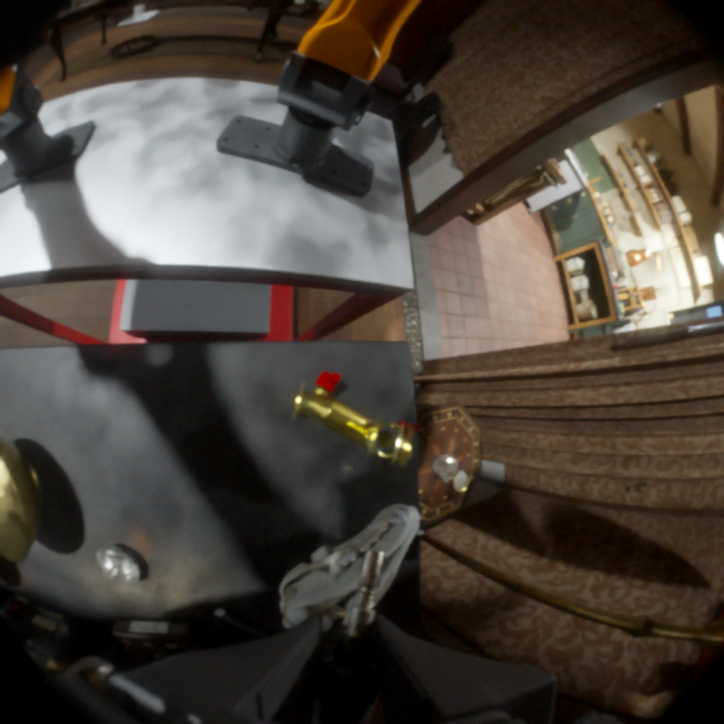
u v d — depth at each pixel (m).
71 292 0.640
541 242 2.702
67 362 0.141
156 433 0.185
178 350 0.206
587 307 2.482
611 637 0.134
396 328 1.424
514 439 0.863
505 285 2.049
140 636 0.089
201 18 0.806
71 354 0.144
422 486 0.724
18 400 0.096
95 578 0.103
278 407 0.247
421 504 0.715
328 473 0.262
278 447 0.242
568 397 0.683
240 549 0.203
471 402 1.041
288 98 0.149
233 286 0.758
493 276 1.973
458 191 1.172
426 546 0.657
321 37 0.093
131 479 0.163
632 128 1.510
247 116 0.219
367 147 0.313
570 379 0.737
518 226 2.421
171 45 0.729
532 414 0.795
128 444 0.169
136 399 0.180
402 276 0.307
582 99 0.471
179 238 0.191
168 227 0.185
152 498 0.171
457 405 0.824
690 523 0.241
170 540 0.169
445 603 0.404
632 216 2.032
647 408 0.460
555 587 0.343
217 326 0.723
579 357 0.685
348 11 0.071
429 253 1.635
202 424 0.209
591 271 2.770
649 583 0.189
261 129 0.228
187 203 0.195
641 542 0.324
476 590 0.425
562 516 0.622
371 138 0.320
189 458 0.198
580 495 0.666
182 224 0.192
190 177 0.196
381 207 0.307
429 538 0.485
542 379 0.842
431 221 1.456
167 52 0.731
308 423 0.260
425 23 0.829
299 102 0.154
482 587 0.430
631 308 2.123
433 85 1.061
